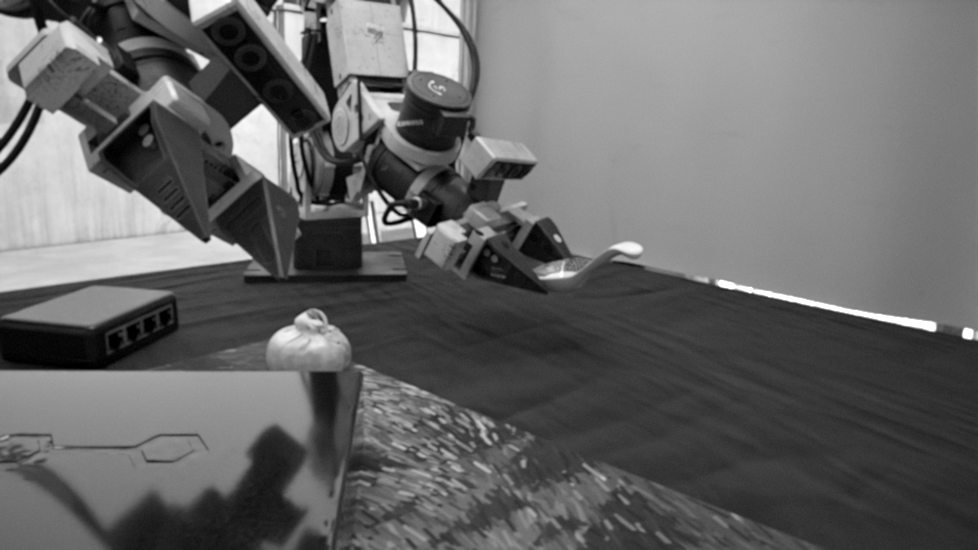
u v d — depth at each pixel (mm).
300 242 758
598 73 904
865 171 689
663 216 877
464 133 609
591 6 897
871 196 688
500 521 316
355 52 636
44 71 253
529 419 427
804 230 741
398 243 993
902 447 403
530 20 983
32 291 667
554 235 599
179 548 215
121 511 232
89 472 256
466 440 395
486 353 544
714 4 786
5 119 4487
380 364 511
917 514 330
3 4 341
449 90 563
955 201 649
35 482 247
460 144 594
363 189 626
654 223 889
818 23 698
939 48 634
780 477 364
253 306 648
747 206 789
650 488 349
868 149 684
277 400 331
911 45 647
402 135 567
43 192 4751
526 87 1006
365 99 589
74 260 4441
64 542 213
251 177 337
